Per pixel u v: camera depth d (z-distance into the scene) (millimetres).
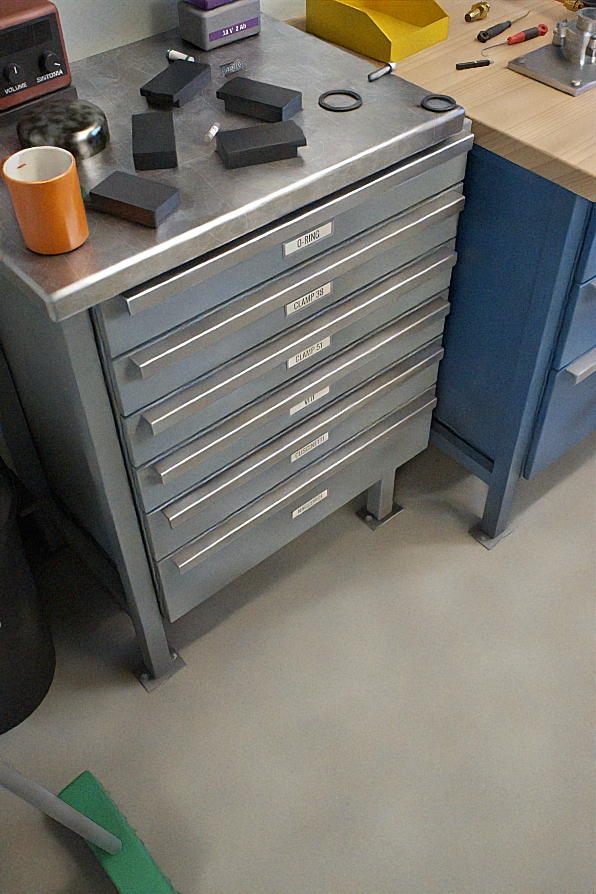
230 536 1489
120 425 1221
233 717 1644
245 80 1273
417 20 1565
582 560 1880
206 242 1075
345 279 1344
